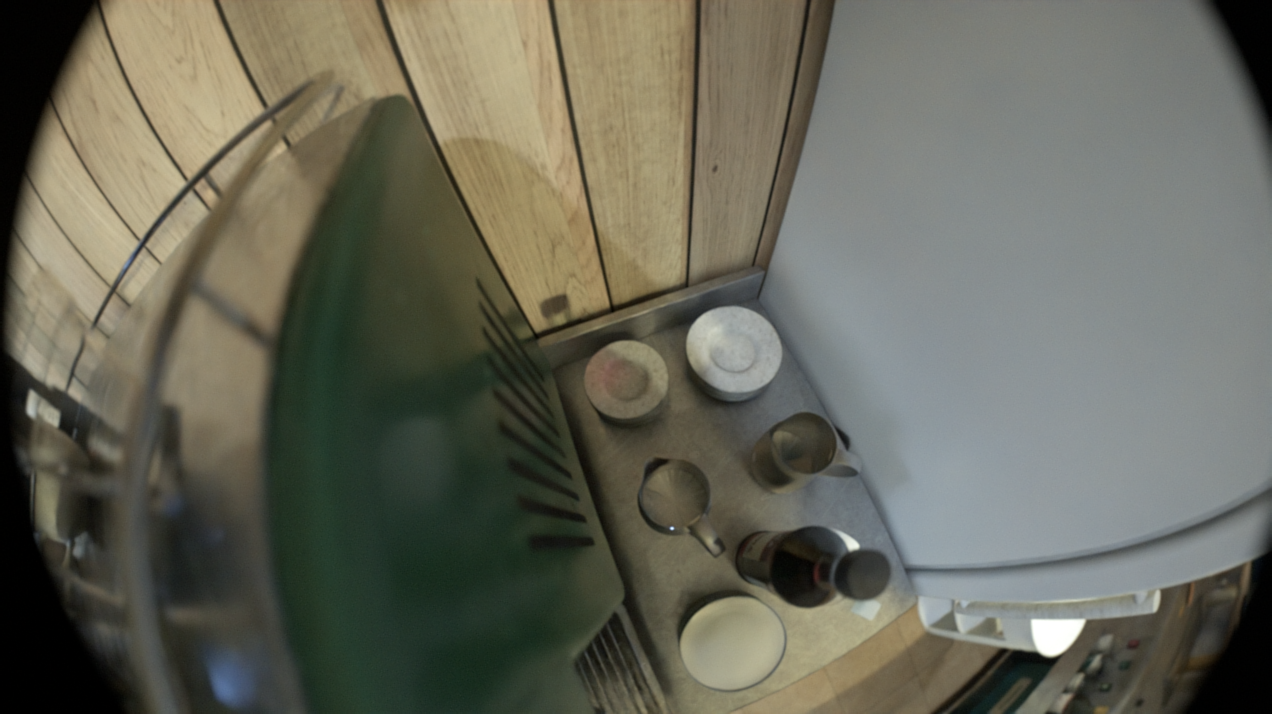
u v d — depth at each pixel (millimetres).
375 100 154
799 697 860
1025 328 194
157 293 92
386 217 121
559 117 291
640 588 411
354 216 103
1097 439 133
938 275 272
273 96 144
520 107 268
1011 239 187
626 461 500
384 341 101
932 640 884
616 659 307
